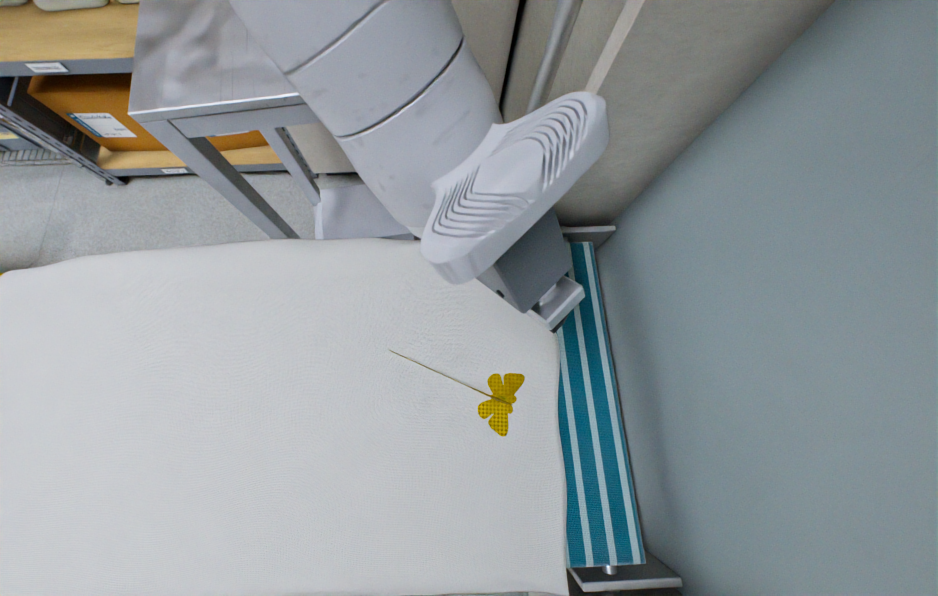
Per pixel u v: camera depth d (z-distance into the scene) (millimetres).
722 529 260
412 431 326
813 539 195
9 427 325
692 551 293
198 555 299
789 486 208
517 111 865
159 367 340
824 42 180
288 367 341
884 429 162
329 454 321
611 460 321
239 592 292
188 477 315
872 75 161
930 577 148
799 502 202
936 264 143
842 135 174
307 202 1375
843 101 173
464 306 358
